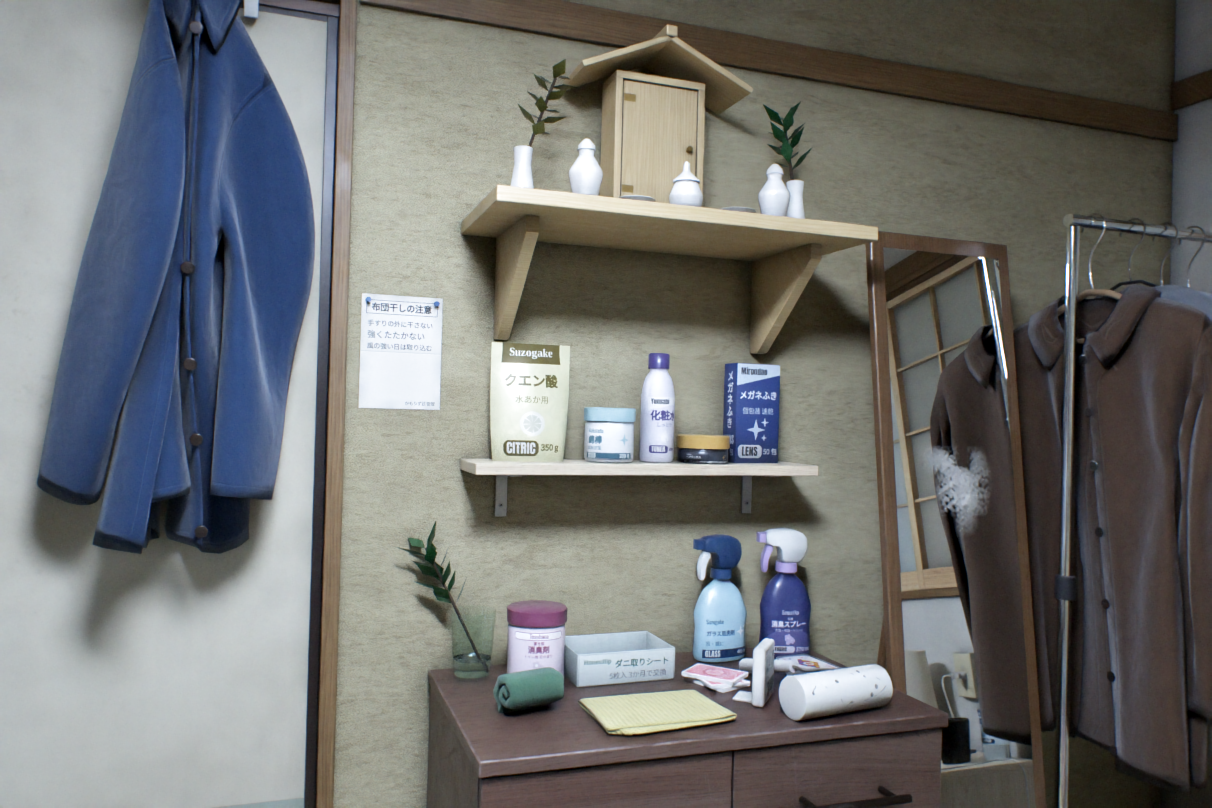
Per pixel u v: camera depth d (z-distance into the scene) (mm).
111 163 1212
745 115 1678
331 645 1425
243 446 1237
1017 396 1641
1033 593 1678
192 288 1216
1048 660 1705
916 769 1309
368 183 1452
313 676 1441
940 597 1532
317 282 1445
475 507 1510
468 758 1169
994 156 1869
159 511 1294
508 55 1529
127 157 1190
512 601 1531
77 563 1333
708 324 1653
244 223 1307
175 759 1376
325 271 1447
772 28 1697
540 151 1547
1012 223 1885
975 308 1631
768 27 1694
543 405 1467
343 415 1431
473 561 1509
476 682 1407
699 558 1571
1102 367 1552
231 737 1403
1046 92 1900
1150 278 2013
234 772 1404
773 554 1697
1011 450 1620
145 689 1363
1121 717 1504
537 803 1121
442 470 1492
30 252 1313
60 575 1326
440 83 1491
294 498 1433
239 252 1249
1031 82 1902
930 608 1522
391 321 1463
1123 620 1514
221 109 1235
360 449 1448
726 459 1547
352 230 1444
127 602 1355
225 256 1266
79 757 1334
